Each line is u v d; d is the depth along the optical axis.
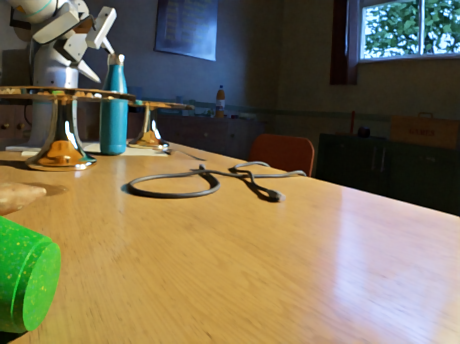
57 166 0.531
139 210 0.357
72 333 0.143
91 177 0.510
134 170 0.603
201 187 0.500
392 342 0.150
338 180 2.351
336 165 2.363
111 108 0.746
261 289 0.205
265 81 3.370
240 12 3.039
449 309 0.179
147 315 0.167
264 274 0.227
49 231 0.268
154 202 0.395
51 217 0.305
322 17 2.908
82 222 0.301
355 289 0.208
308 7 3.049
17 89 0.429
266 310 0.181
